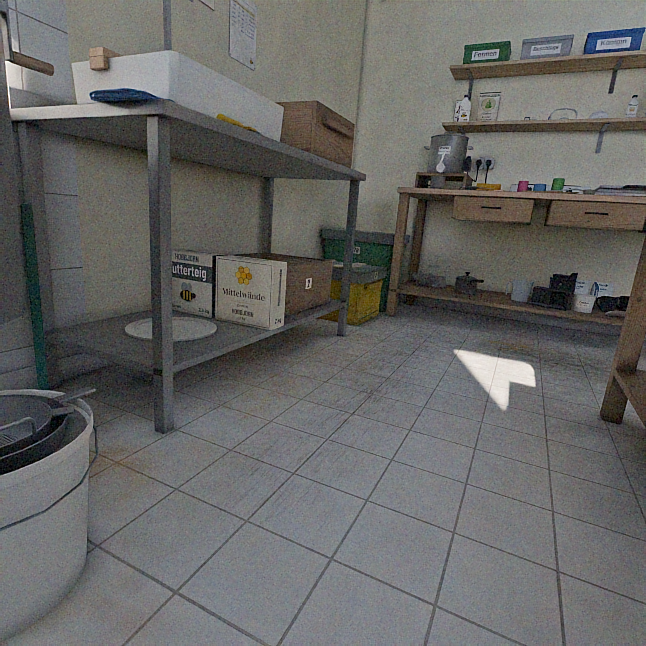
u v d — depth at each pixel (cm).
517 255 307.5
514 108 291.3
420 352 215.8
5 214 77.0
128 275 168.4
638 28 238.7
